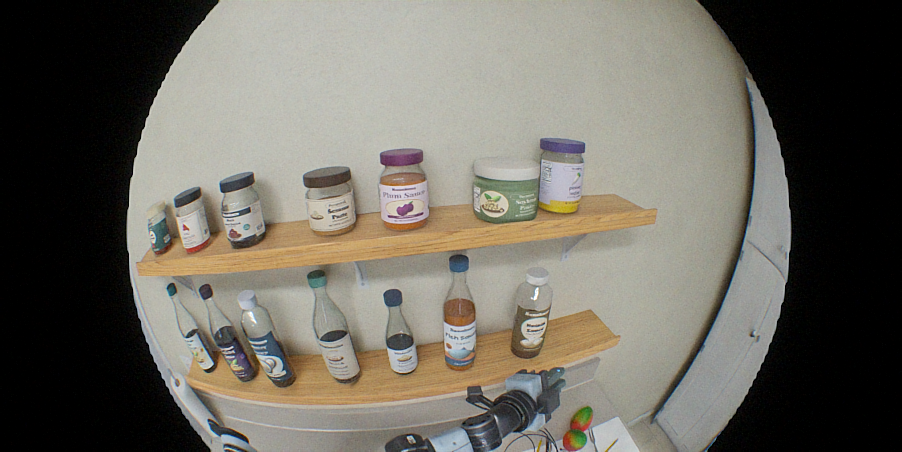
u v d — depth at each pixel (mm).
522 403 379
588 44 493
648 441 1247
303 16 358
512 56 477
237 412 614
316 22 372
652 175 654
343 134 464
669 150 642
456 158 527
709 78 593
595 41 493
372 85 445
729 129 694
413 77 456
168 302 455
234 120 394
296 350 597
